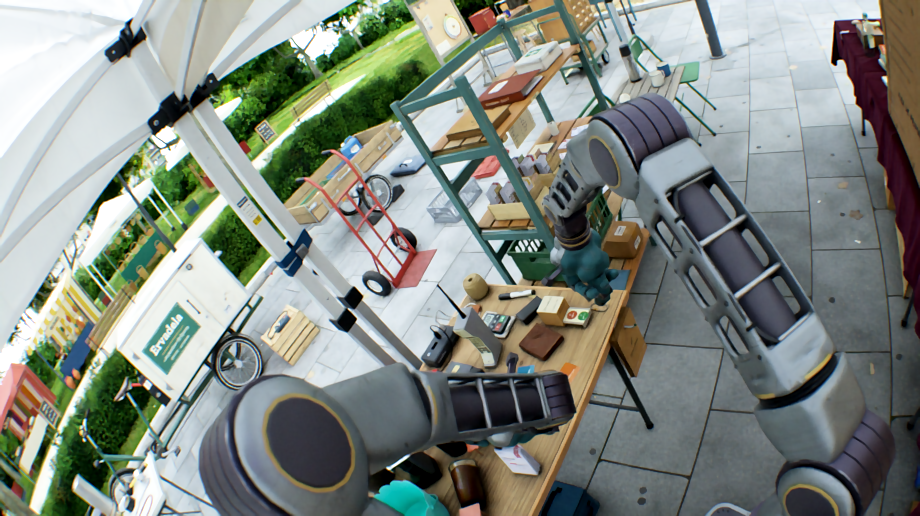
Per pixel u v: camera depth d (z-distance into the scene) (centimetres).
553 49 165.8
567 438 100.8
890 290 147.1
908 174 102.4
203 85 84.2
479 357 135.0
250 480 18.8
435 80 152.3
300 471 20.9
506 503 92.9
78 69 56.1
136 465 299.7
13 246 41.5
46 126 50.3
